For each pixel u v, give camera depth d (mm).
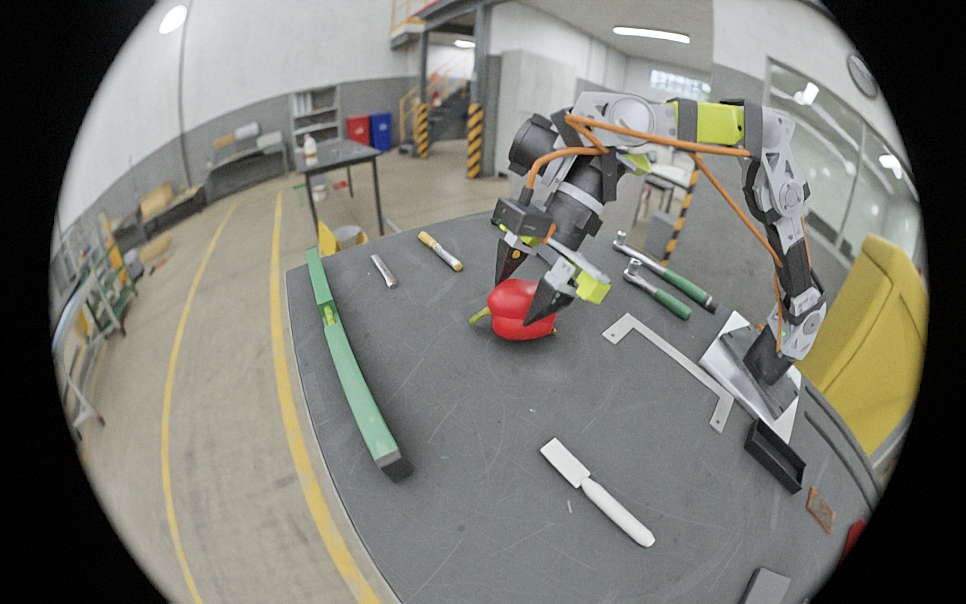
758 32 532
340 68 4229
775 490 148
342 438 232
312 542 601
